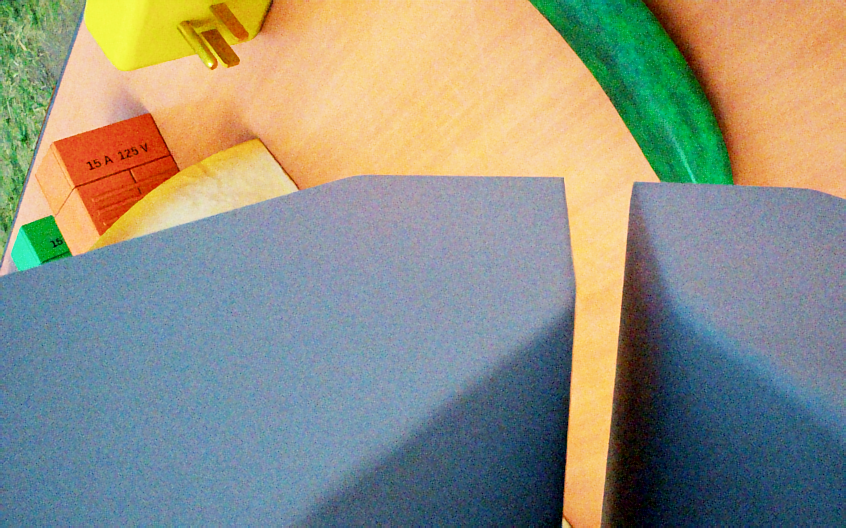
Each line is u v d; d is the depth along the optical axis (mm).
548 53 235
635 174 231
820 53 184
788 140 197
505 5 239
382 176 53
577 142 240
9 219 2897
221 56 288
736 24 195
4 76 2426
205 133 375
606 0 199
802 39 186
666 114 195
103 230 370
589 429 279
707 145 196
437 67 266
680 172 199
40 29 2162
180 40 286
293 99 322
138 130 395
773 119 198
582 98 233
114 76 415
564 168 246
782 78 193
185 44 290
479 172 270
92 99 441
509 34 242
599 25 198
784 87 193
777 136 199
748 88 199
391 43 275
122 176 384
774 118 198
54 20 2084
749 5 191
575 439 285
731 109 204
